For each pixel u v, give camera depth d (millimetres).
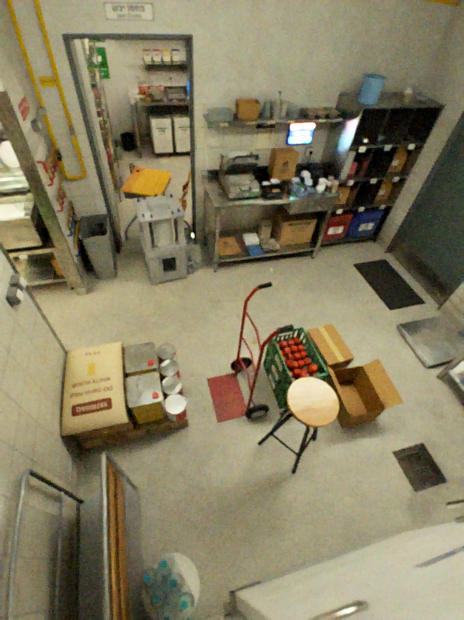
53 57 2290
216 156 3236
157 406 2169
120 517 1621
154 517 2061
